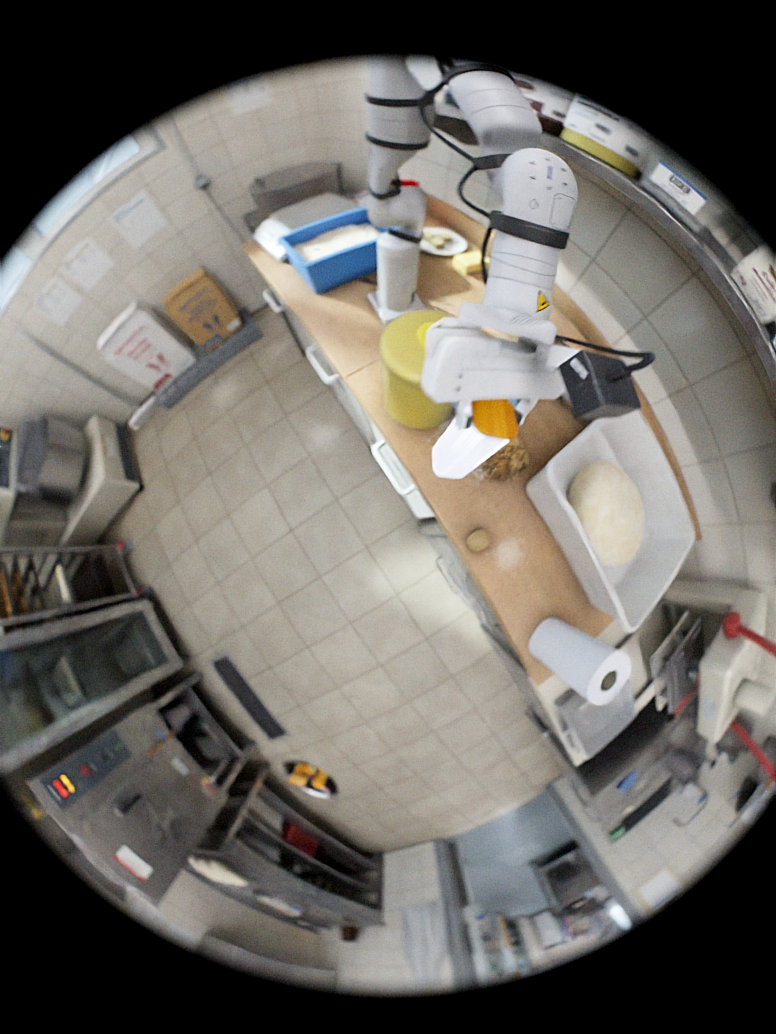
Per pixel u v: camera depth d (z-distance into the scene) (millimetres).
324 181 523
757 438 210
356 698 1413
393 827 1371
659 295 273
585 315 499
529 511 573
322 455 1454
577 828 827
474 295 592
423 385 279
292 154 448
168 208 401
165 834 377
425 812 1378
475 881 1316
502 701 1411
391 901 764
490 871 1326
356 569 1436
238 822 803
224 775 1383
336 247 515
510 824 1364
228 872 480
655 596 425
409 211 278
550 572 569
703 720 302
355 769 1395
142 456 1458
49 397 694
